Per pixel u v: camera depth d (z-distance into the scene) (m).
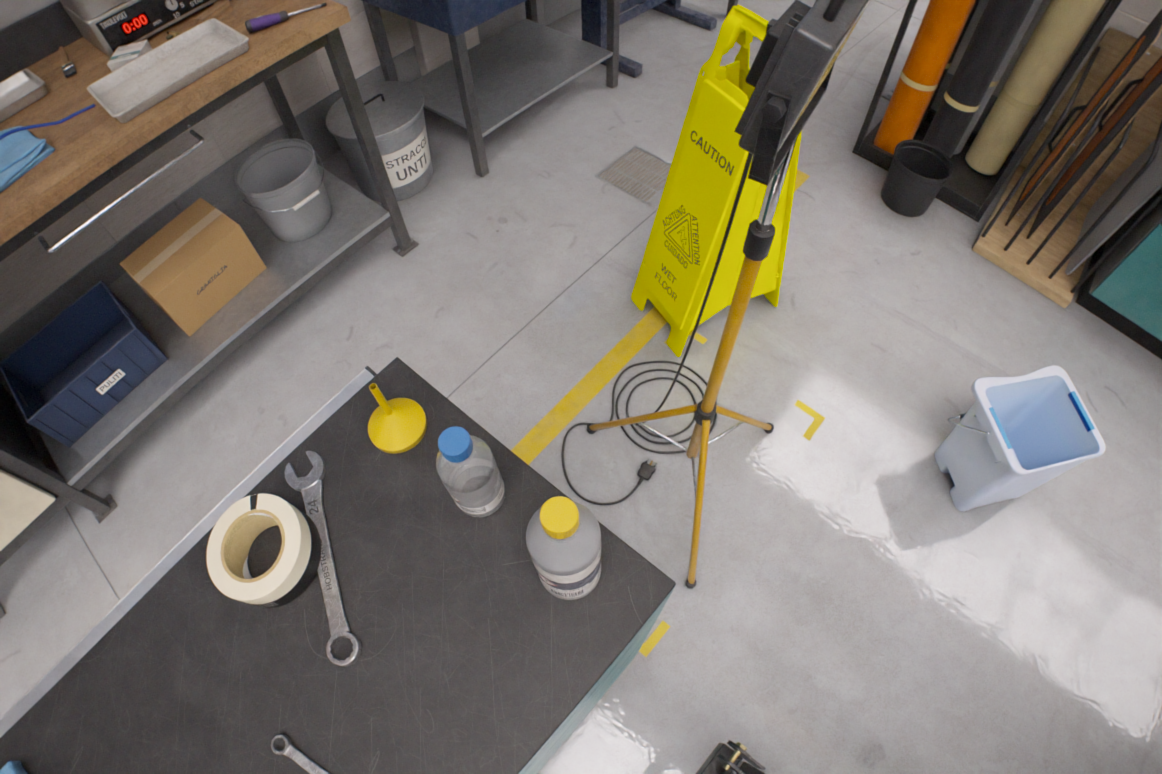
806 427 1.747
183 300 1.595
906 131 2.203
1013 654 1.415
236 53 1.195
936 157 2.098
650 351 1.875
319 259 1.816
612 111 2.475
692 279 1.636
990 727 1.330
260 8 1.328
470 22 1.738
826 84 0.719
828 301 1.973
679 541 1.587
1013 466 1.315
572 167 2.293
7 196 1.004
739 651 1.449
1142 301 1.741
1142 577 1.497
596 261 2.054
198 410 1.782
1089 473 1.662
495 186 2.244
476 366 1.852
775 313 1.947
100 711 0.567
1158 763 1.257
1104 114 1.790
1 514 1.292
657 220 1.683
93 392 1.479
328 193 1.966
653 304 1.867
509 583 0.651
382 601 0.640
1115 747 1.283
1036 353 1.879
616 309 1.954
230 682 0.591
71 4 1.126
